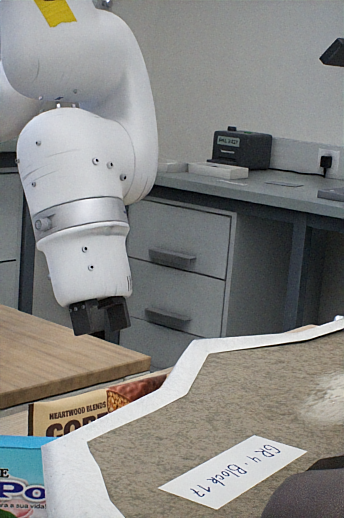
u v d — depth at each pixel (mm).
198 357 602
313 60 3265
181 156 3675
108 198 768
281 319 3109
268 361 614
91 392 736
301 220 2649
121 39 807
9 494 581
